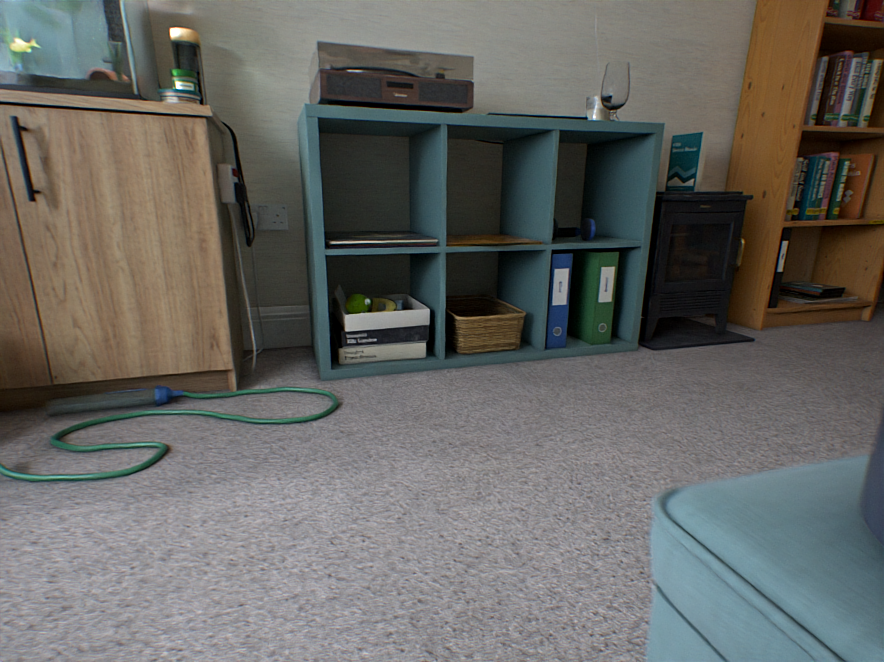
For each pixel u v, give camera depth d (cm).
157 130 120.2
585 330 181.5
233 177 142.5
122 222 122.6
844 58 193.6
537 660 61.8
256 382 149.4
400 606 69.4
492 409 132.1
